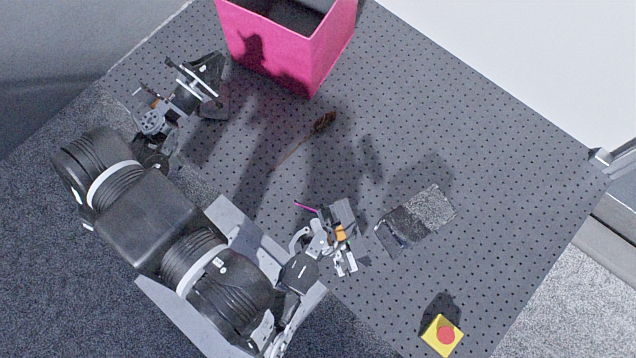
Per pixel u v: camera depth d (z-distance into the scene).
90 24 1.890
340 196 1.186
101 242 1.859
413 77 1.305
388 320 1.082
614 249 1.783
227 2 1.054
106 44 2.028
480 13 1.146
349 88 1.294
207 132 1.249
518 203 1.178
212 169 1.213
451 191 1.190
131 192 0.626
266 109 1.273
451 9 1.204
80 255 1.841
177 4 2.222
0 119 1.839
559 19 1.004
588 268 1.816
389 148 1.231
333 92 1.290
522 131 1.247
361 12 1.386
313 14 1.366
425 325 1.078
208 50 1.344
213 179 1.209
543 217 1.165
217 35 1.357
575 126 1.206
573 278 1.803
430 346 1.041
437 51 1.335
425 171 1.209
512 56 1.178
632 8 0.877
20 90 1.826
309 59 1.096
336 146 1.234
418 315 1.086
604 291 1.786
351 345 1.723
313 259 0.851
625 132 1.107
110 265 1.827
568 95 1.145
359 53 1.333
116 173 0.662
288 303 0.815
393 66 1.318
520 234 1.151
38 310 1.770
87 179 0.666
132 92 0.900
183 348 1.721
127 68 1.319
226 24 1.151
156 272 0.630
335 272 1.120
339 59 1.327
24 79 1.808
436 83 1.299
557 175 1.203
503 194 1.186
